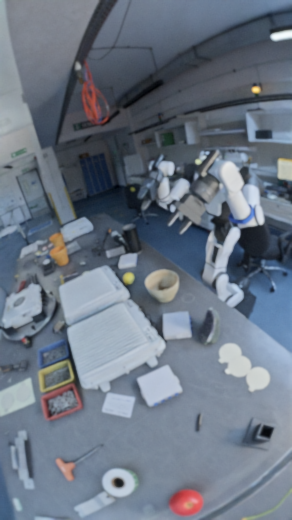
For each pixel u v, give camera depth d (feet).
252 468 0.907
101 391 1.990
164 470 1.117
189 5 2.328
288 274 6.421
